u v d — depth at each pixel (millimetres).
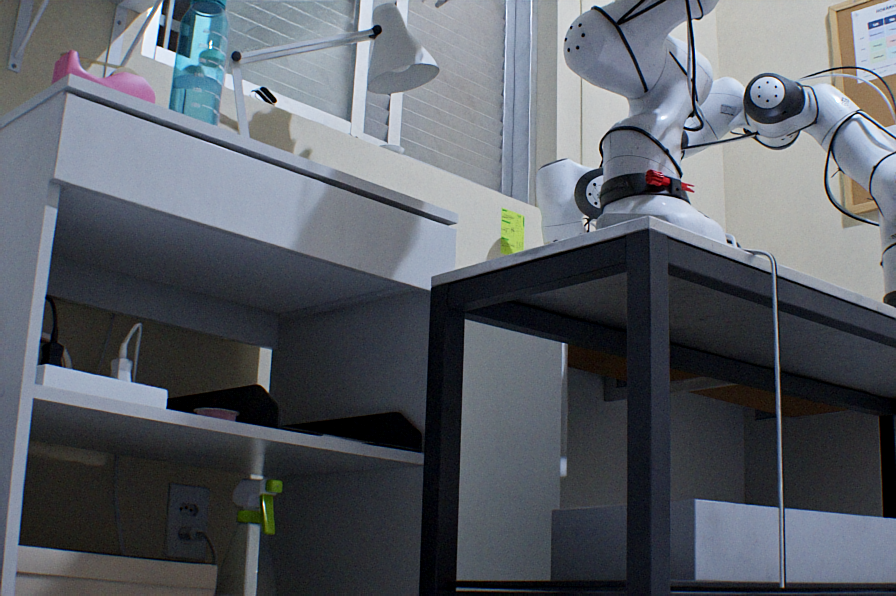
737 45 3374
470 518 1975
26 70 1790
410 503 1678
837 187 3032
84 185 1332
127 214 1485
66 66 1391
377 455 1604
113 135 1374
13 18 1788
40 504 1664
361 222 1643
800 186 3112
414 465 1679
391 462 1654
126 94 1398
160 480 1825
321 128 2231
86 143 1345
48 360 1353
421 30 2662
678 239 1393
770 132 2370
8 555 1186
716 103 2397
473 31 2798
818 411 2807
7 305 1317
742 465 2976
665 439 1296
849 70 3076
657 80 1701
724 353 1981
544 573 1837
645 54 1668
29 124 1402
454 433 1550
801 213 3090
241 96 1995
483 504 1963
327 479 1815
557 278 1449
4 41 1769
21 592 1258
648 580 1233
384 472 1731
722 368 1990
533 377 1960
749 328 1808
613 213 1616
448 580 1485
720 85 2412
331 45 2092
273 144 2137
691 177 3167
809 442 2872
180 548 1816
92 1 1905
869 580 1664
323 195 1602
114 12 1934
